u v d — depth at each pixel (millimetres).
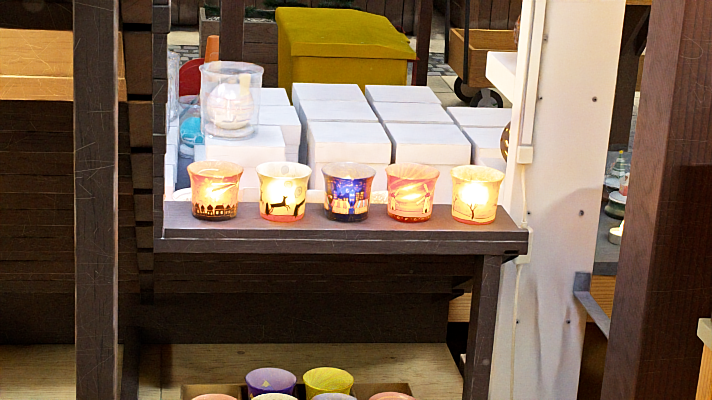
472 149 1980
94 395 748
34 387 1748
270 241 1486
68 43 908
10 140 1045
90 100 694
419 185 1548
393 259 1644
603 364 2302
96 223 716
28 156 1174
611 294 2012
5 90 912
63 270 1590
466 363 1613
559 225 1694
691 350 1492
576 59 1626
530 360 1751
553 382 1766
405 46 5241
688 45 1376
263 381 1705
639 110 1490
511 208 1678
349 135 1961
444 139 1971
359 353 1908
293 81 5168
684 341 1487
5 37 901
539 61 1612
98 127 699
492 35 6619
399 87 2273
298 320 1915
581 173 1675
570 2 1602
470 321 1595
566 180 1676
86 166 705
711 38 1377
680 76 1385
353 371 1850
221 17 4395
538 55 1609
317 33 5262
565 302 1731
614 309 1563
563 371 1763
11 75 910
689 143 1411
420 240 1511
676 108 1396
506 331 1732
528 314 1729
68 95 919
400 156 1943
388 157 1940
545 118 1645
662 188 1424
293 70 5153
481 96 6251
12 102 1036
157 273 1608
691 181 1426
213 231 1474
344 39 5179
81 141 700
